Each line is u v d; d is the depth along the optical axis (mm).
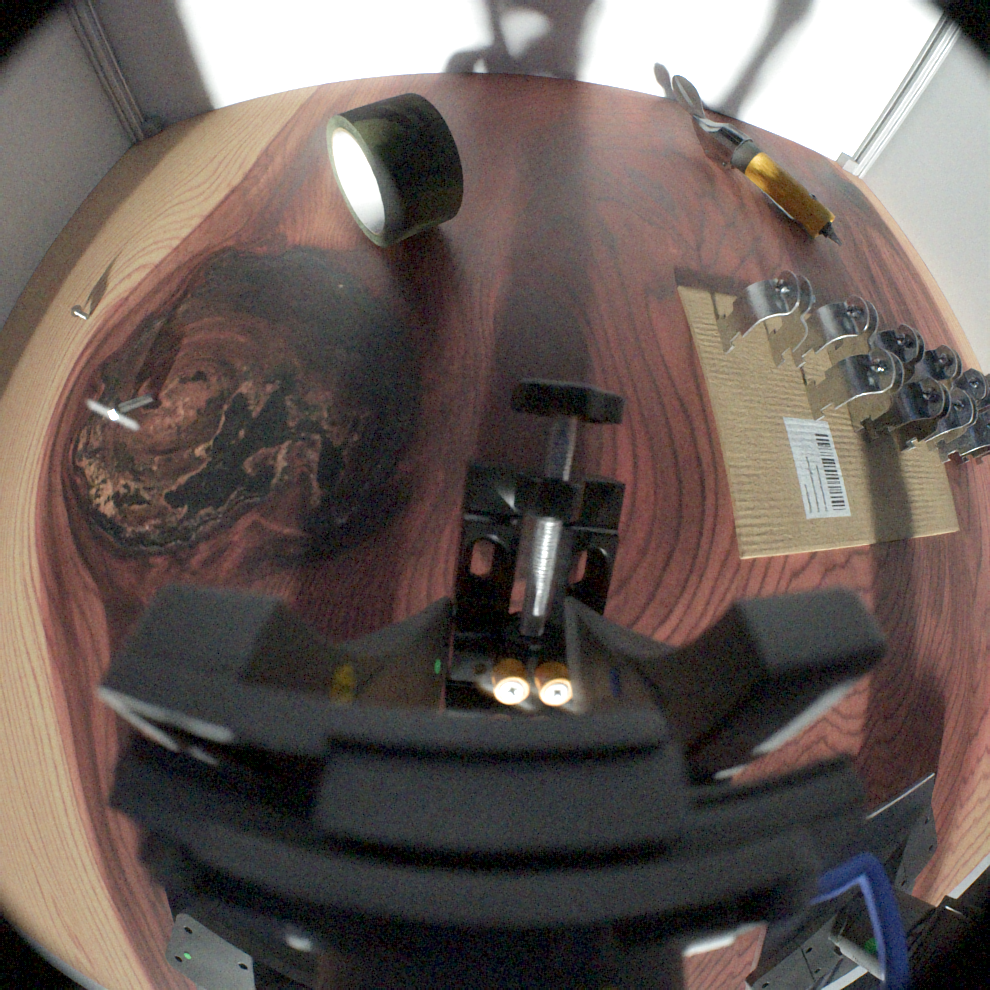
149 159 357
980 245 272
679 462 240
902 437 251
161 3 195
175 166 342
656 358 263
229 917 128
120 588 194
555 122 373
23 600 180
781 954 122
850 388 217
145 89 316
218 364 246
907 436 245
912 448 248
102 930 101
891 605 217
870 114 347
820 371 271
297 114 374
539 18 340
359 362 249
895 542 233
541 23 348
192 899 128
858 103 339
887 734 186
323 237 287
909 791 162
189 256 281
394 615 205
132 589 195
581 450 239
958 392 202
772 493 233
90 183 332
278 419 235
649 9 305
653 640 87
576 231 301
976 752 172
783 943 128
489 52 395
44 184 250
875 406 229
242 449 227
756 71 359
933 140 274
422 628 103
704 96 428
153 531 207
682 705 50
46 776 141
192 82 342
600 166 341
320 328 257
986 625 212
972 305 319
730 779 62
